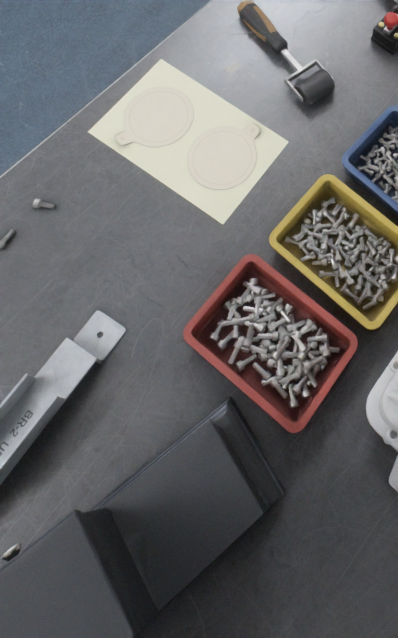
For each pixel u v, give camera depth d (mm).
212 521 608
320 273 812
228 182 869
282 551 699
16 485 709
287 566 694
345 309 777
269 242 839
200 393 757
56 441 728
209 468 625
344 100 940
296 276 823
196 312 795
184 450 629
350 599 687
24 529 693
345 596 688
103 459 723
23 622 494
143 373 762
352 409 762
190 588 681
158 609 580
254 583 687
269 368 771
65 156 871
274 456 735
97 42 1921
